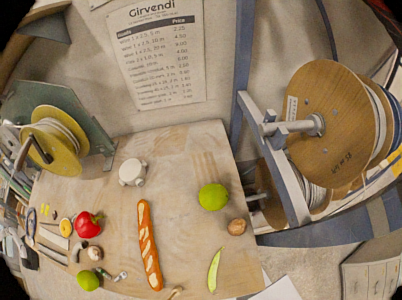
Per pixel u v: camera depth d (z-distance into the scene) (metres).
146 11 0.191
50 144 0.194
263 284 0.216
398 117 0.125
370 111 0.111
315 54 0.320
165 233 0.303
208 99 0.459
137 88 0.368
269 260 0.845
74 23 0.126
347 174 0.179
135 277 0.227
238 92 0.374
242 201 0.346
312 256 0.790
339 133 0.192
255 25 0.260
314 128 0.241
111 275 0.218
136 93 0.381
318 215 1.002
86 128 0.319
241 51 0.281
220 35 0.284
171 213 0.334
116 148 0.470
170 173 0.403
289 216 0.198
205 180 0.386
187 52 0.311
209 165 0.414
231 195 0.358
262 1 0.195
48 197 0.332
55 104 0.214
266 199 0.702
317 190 0.515
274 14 0.225
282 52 0.328
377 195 0.052
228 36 0.288
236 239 0.291
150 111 0.455
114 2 0.138
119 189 0.373
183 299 0.202
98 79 0.303
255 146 0.739
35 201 0.304
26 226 0.194
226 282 0.229
